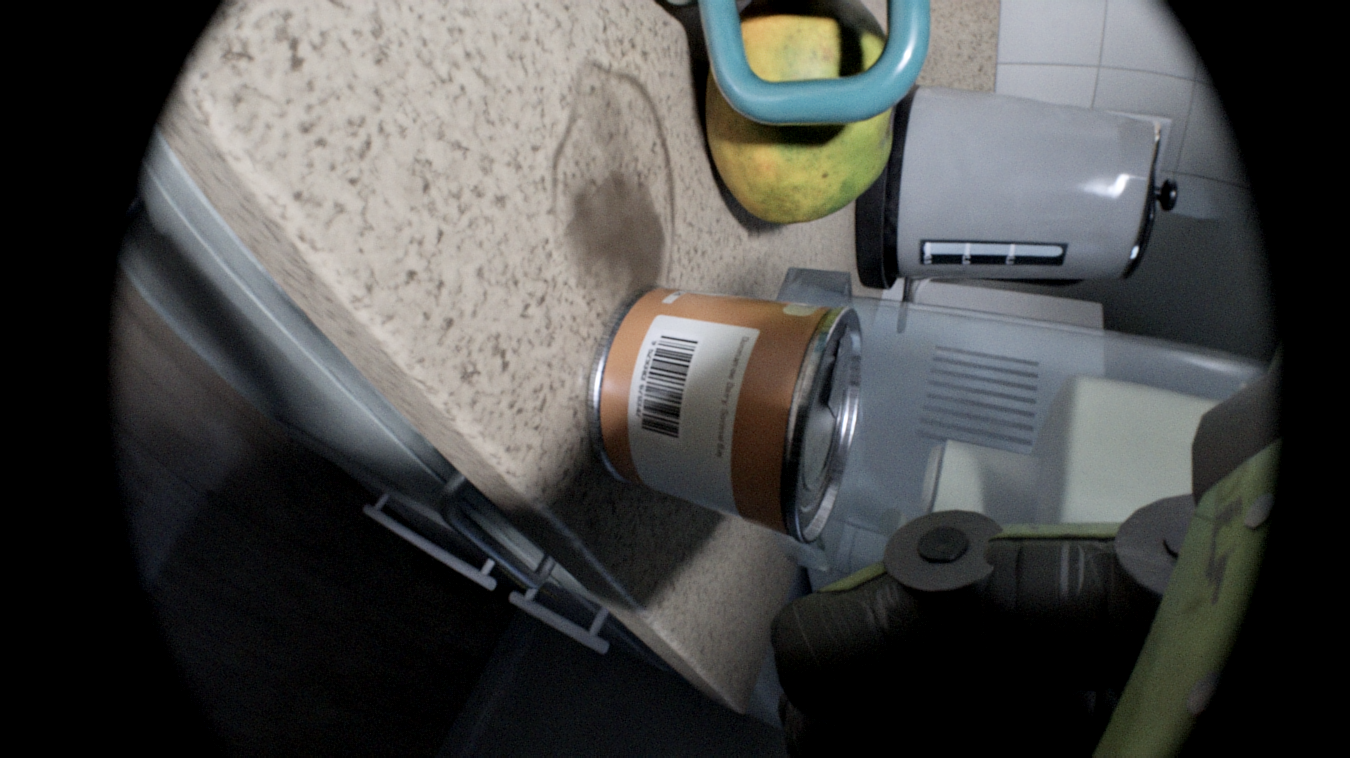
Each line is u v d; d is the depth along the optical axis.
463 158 0.107
